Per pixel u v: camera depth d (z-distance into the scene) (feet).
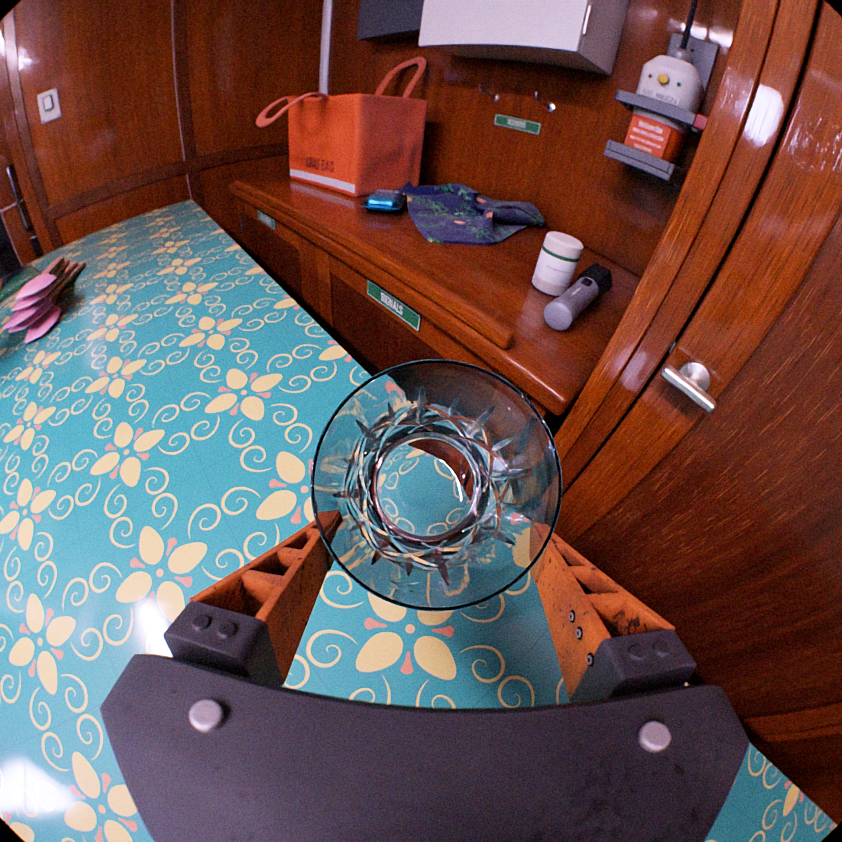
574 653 0.246
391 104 1.792
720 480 0.735
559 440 1.133
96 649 0.468
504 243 1.771
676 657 0.179
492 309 1.247
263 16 1.931
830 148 0.236
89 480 0.725
